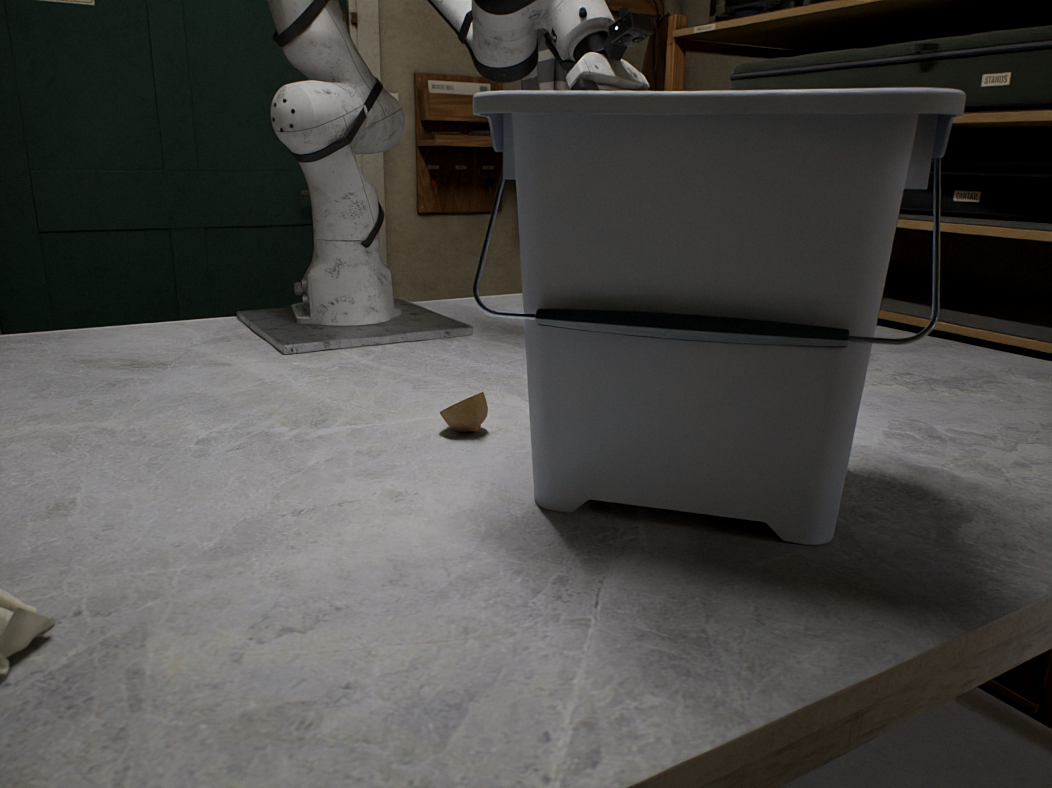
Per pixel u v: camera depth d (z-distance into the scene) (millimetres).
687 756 423
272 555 627
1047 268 1997
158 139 2292
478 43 1201
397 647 512
